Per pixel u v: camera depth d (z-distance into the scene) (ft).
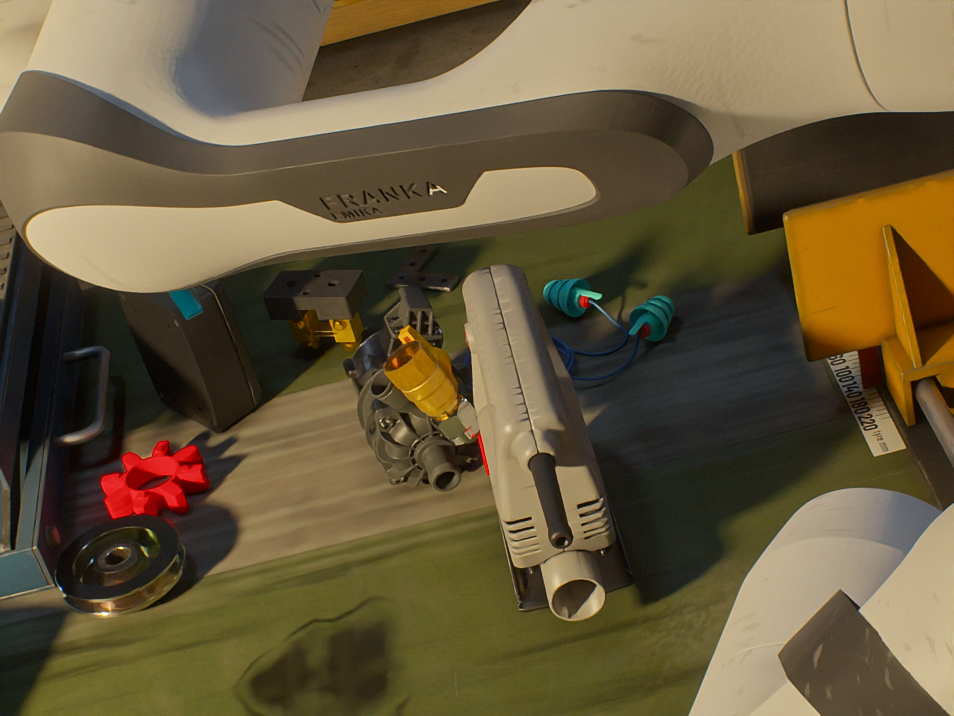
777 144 4.655
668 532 4.213
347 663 4.097
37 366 5.368
